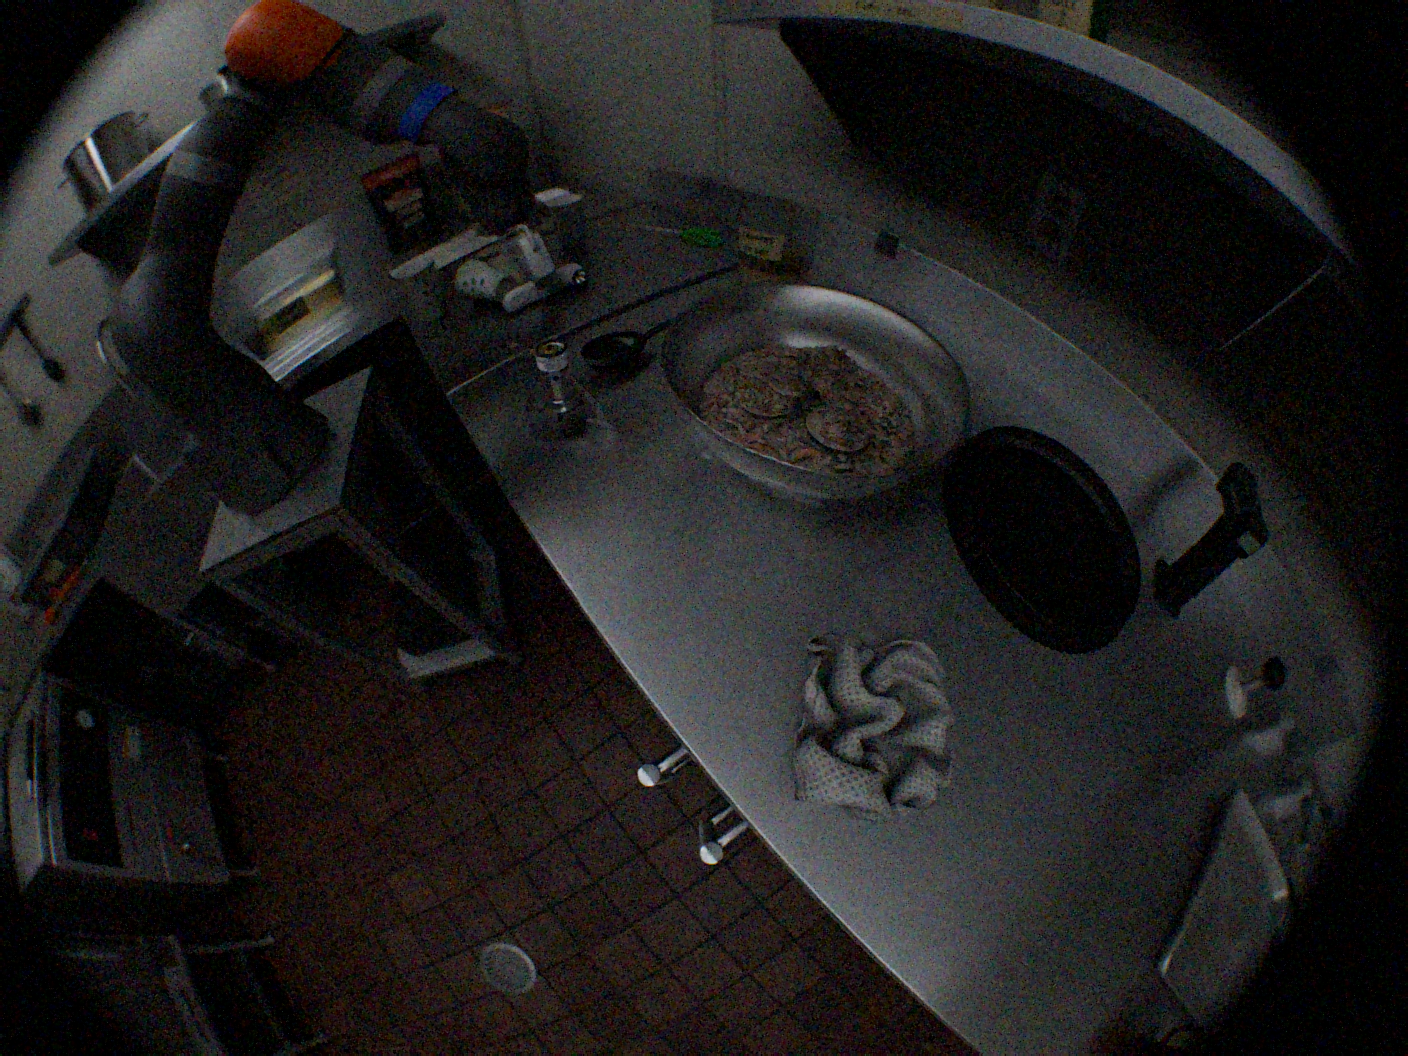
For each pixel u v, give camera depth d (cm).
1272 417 15.7
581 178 113.5
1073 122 20.8
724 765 29.1
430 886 87.7
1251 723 17.2
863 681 29.9
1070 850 19.9
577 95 85.1
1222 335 19.1
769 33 41.0
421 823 98.3
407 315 72.9
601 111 84.3
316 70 21.3
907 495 40.4
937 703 27.6
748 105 56.4
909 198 48.5
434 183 102.0
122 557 55.6
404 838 95.4
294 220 80.9
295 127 59.8
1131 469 39.4
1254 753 15.0
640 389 51.5
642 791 103.4
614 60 67.0
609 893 88.3
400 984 67.8
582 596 37.4
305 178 73.8
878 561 36.9
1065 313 39.2
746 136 62.5
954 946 18.4
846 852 24.5
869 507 40.0
